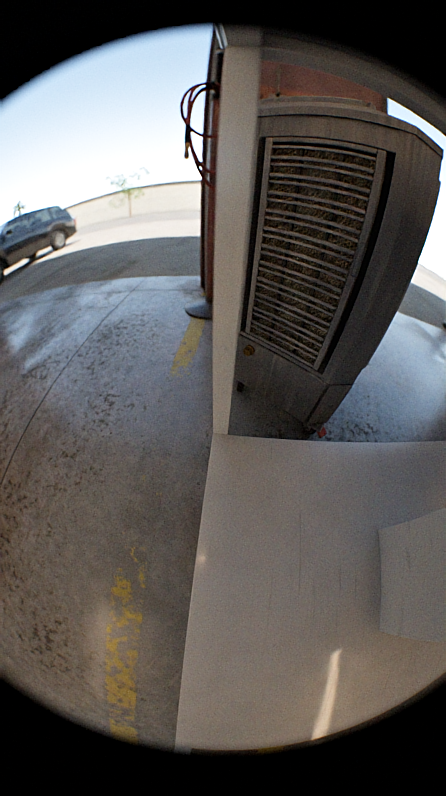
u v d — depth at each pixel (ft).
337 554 0.943
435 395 2.972
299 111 0.433
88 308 4.393
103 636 0.781
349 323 1.229
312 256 1.168
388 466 1.335
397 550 0.759
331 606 0.711
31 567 1.033
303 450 1.449
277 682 0.358
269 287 1.498
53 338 3.546
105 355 3.179
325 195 0.834
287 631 0.632
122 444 2.176
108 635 0.804
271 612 0.729
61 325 3.894
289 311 1.562
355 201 0.749
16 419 2.189
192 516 1.738
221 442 1.473
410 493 1.157
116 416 2.416
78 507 1.628
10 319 4.437
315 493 1.231
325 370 1.583
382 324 1.168
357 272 0.966
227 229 0.553
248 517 1.132
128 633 0.873
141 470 1.998
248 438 1.504
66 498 1.660
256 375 2.188
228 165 0.388
